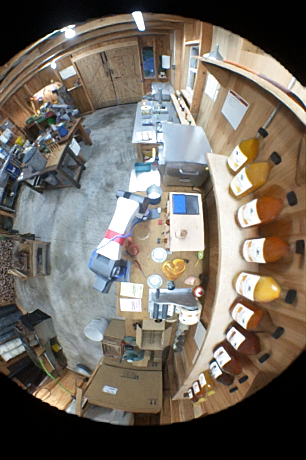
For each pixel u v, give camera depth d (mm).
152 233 794
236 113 285
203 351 216
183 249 554
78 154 1802
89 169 2043
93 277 1612
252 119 213
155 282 713
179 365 658
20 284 1646
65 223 1845
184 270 689
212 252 689
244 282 214
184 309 462
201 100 688
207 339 233
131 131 2195
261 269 258
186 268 723
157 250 757
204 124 806
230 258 297
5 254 1593
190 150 570
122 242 351
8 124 1159
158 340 726
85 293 1559
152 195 848
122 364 742
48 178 1611
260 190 288
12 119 1208
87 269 1646
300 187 109
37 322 1070
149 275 735
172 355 1118
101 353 1224
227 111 339
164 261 747
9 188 2107
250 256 232
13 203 2188
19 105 1138
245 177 234
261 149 234
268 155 210
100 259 316
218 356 153
